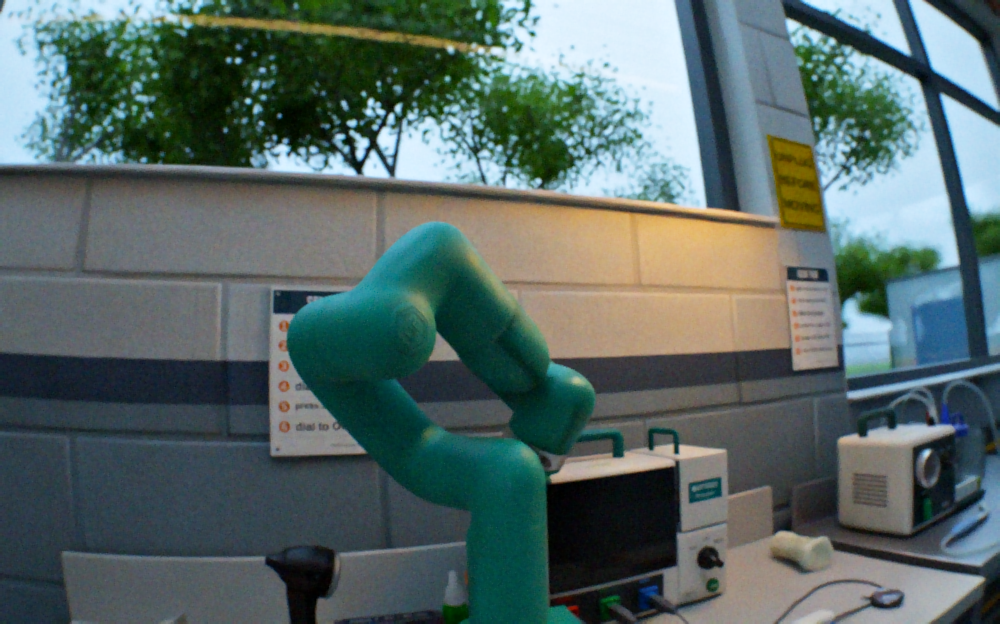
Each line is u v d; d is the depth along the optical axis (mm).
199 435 696
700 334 1025
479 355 529
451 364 844
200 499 678
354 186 835
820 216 1213
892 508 841
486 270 517
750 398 1045
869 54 1747
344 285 808
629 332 967
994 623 1363
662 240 1029
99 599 571
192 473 681
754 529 966
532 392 603
